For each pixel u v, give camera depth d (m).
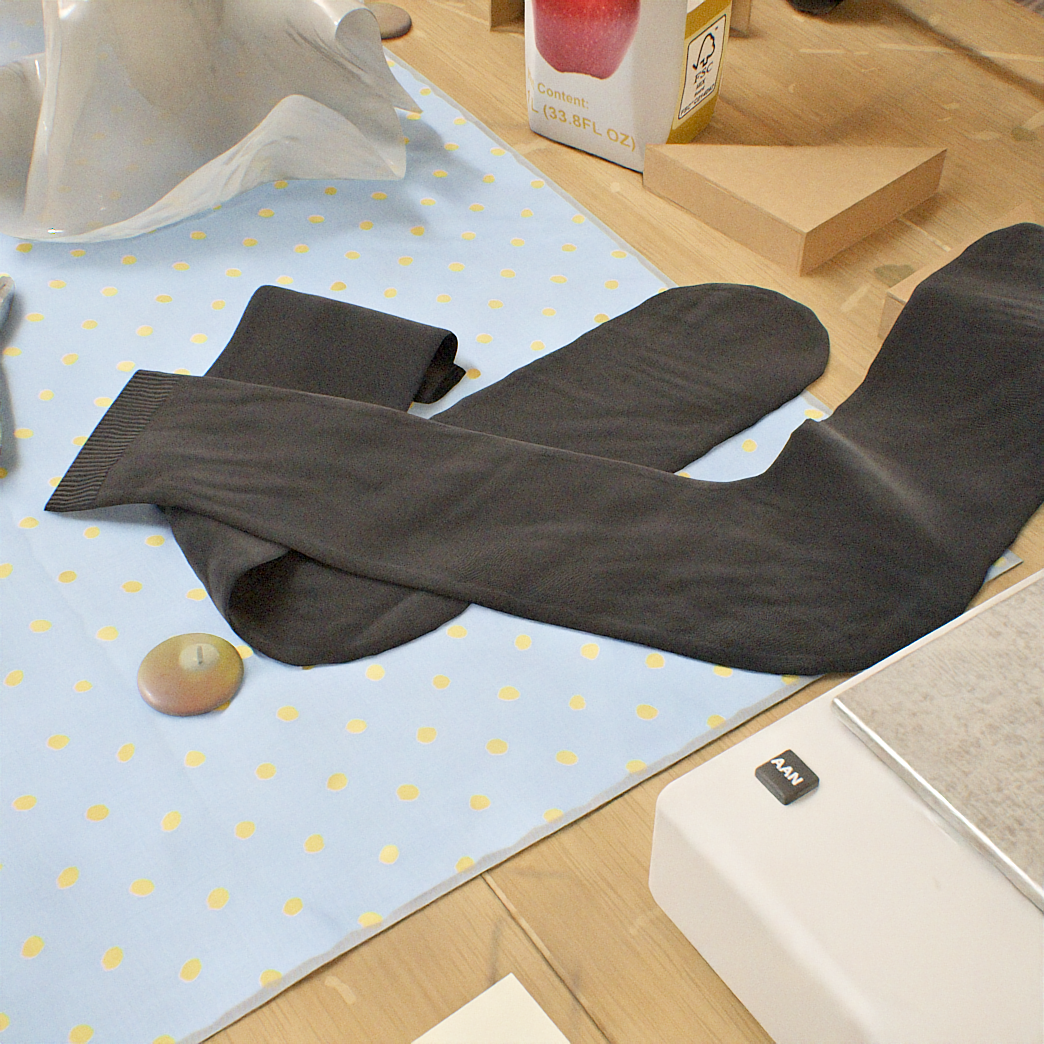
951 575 0.532
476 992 0.430
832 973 0.378
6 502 0.556
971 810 0.399
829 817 0.407
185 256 0.659
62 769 0.479
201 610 0.523
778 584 0.530
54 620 0.519
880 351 0.607
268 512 0.543
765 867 0.397
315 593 0.526
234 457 0.566
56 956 0.436
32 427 0.585
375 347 0.597
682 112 0.690
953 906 0.390
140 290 0.643
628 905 0.449
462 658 0.510
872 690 0.426
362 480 0.559
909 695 0.425
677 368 0.609
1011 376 0.582
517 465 0.567
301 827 0.465
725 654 0.509
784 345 0.619
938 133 0.731
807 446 0.554
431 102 0.745
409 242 0.668
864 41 0.788
